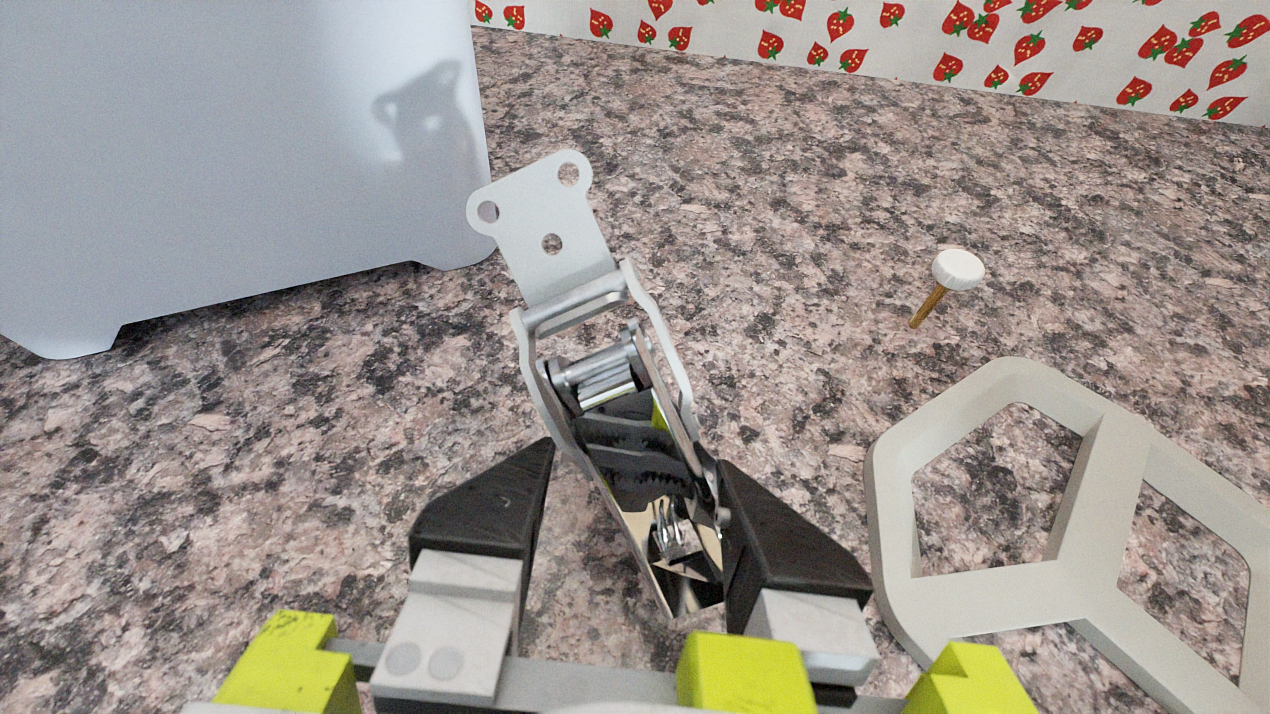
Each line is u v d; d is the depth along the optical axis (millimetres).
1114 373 294
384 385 270
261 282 275
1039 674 206
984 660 112
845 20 449
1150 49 427
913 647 204
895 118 441
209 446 247
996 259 345
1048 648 212
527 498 134
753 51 482
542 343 290
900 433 254
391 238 283
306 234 263
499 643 104
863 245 347
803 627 113
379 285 310
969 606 209
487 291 310
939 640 202
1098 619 209
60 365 269
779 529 137
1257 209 388
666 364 285
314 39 199
